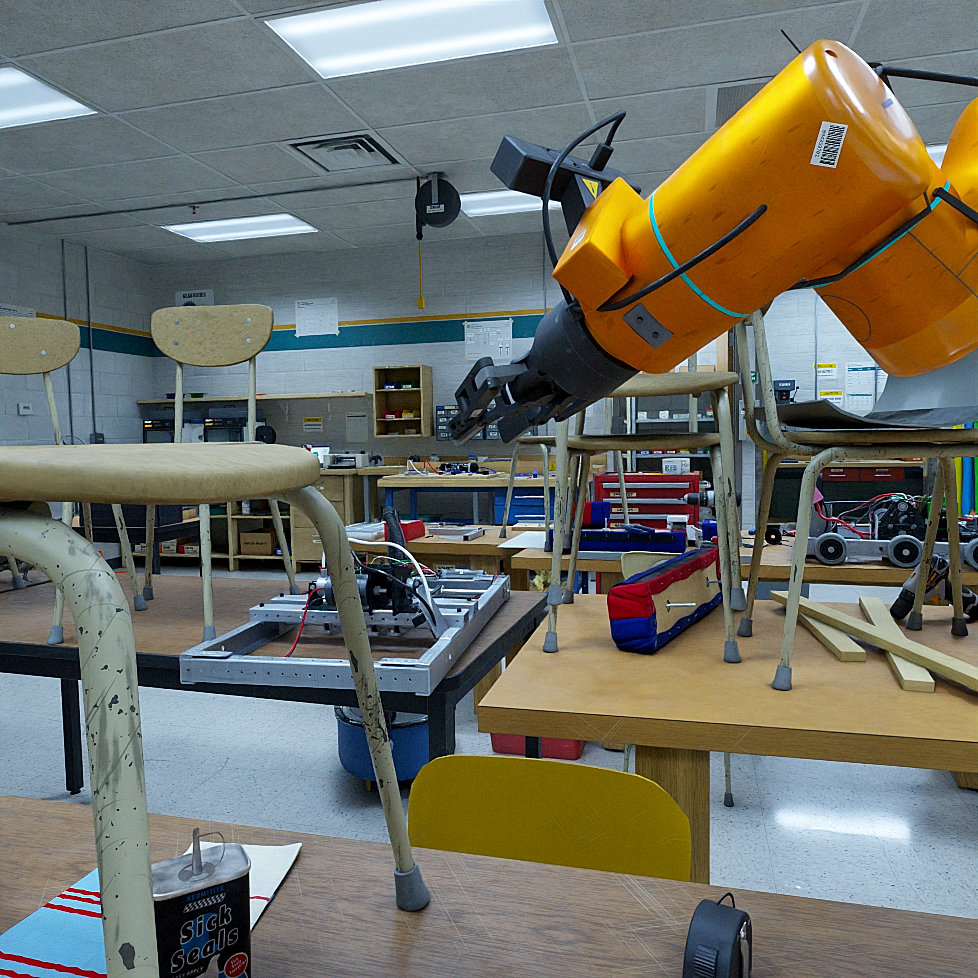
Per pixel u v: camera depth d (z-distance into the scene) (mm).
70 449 653
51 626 1634
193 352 2030
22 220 5911
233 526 6776
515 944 641
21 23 3144
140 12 3080
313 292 7073
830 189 384
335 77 3645
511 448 6679
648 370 505
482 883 729
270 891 713
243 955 573
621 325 480
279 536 1999
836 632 1532
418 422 6877
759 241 413
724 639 1565
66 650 1609
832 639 1481
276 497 627
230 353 2022
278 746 2900
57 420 2201
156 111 4006
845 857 2076
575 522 1881
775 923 662
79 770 2543
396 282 6858
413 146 4558
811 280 492
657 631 1498
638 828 914
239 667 1322
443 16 3149
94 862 779
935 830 2206
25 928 672
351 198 5528
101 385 6898
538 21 3201
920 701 1190
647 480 4430
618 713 1164
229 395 7368
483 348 6685
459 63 3555
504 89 3830
